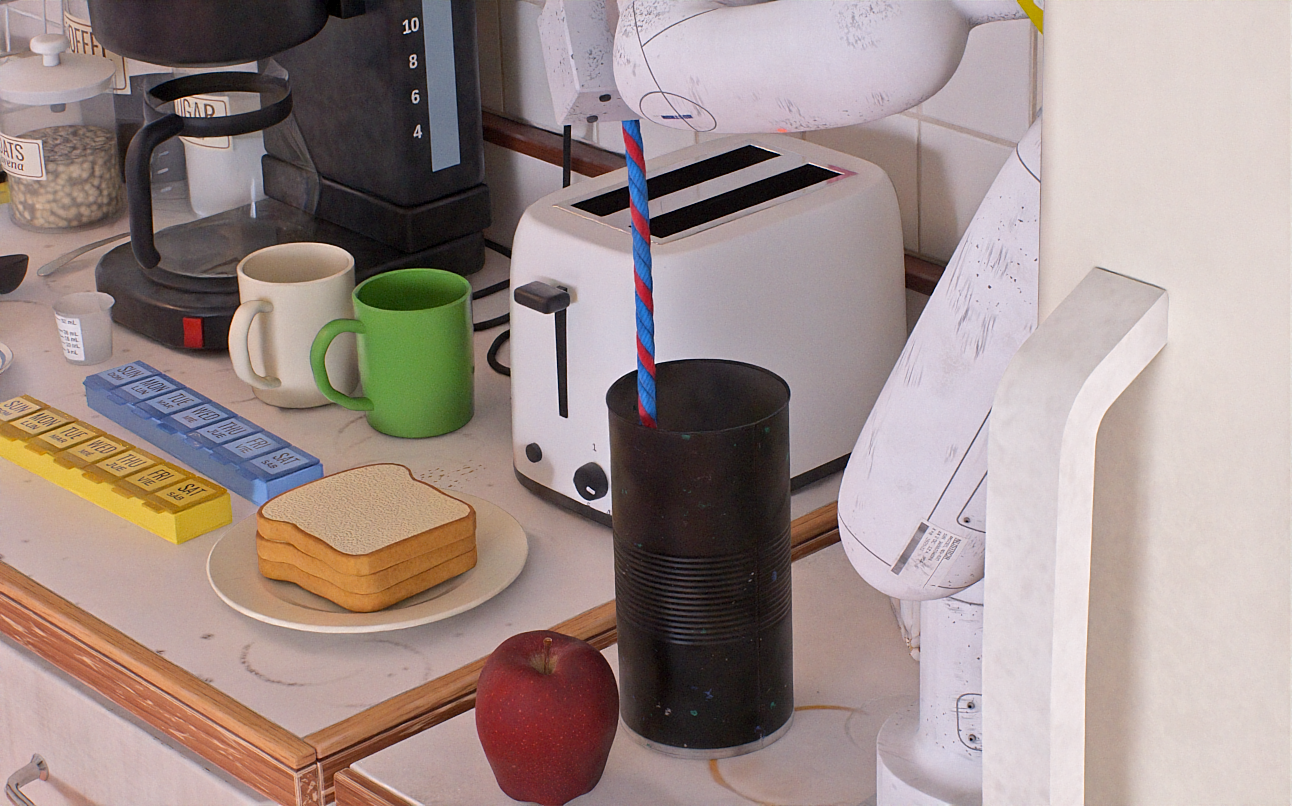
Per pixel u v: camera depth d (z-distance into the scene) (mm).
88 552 2003
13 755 2051
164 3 2196
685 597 1710
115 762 1944
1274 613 941
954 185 2112
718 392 1766
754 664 1734
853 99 1413
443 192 2363
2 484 2101
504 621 1899
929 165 2125
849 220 2011
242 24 2208
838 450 2058
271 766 1779
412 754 1766
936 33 1396
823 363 2025
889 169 2155
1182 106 910
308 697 1820
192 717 1833
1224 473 939
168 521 2006
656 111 1466
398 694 1820
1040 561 938
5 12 2859
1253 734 962
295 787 1766
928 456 1376
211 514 2021
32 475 2113
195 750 1842
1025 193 1312
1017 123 2052
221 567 1939
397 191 2346
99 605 1934
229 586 1915
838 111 1426
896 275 2060
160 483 2038
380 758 1763
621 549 1729
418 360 2118
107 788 1963
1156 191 927
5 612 1977
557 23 1565
